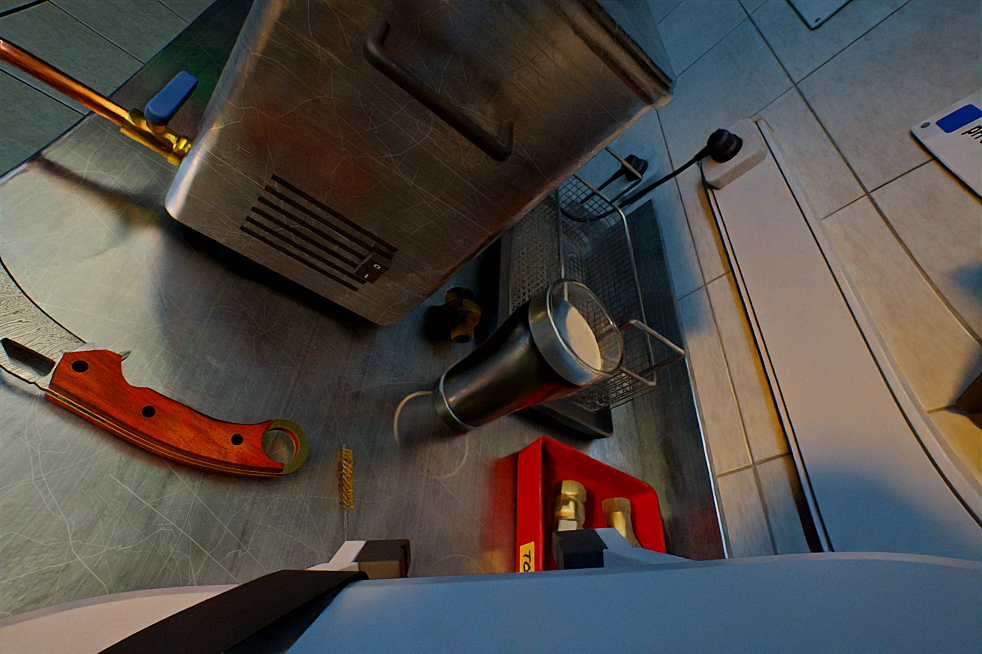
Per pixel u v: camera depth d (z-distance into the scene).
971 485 0.375
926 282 0.477
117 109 0.330
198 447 0.295
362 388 0.410
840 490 0.422
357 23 0.250
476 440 0.462
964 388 0.423
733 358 0.600
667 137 0.905
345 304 0.411
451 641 0.056
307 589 0.067
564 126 0.285
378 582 0.074
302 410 0.369
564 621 0.059
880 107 0.601
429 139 0.296
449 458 0.433
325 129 0.296
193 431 0.297
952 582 0.068
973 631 0.059
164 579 0.273
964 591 0.067
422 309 0.495
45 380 0.270
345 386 0.401
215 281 0.372
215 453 0.300
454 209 0.333
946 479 0.380
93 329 0.306
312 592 0.065
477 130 0.257
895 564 0.071
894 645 0.054
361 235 0.355
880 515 0.395
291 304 0.404
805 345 0.503
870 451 0.418
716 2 0.982
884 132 0.581
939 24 0.606
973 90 0.541
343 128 0.295
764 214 0.616
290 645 0.056
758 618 0.058
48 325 0.283
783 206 0.600
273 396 0.360
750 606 0.060
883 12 0.669
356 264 0.376
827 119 0.650
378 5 0.244
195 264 0.368
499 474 0.461
